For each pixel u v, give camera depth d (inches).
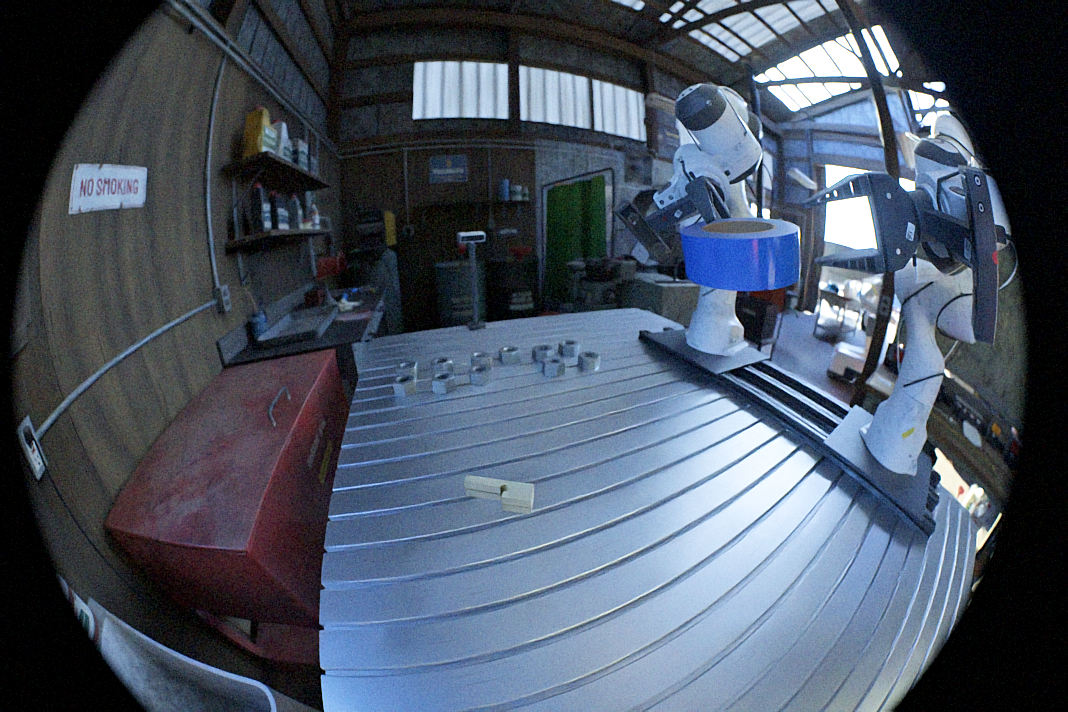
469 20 90.46
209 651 11.10
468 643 8.86
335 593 10.05
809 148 147.33
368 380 29.36
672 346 32.39
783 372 26.23
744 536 12.11
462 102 118.77
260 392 26.86
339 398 37.29
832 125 113.25
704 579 10.48
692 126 14.21
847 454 13.53
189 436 18.41
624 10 90.41
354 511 14.80
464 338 39.62
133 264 14.23
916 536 5.66
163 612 7.70
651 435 20.88
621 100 137.67
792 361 114.92
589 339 38.55
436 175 125.62
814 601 7.09
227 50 14.66
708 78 139.48
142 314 16.85
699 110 12.70
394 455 19.44
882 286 34.20
